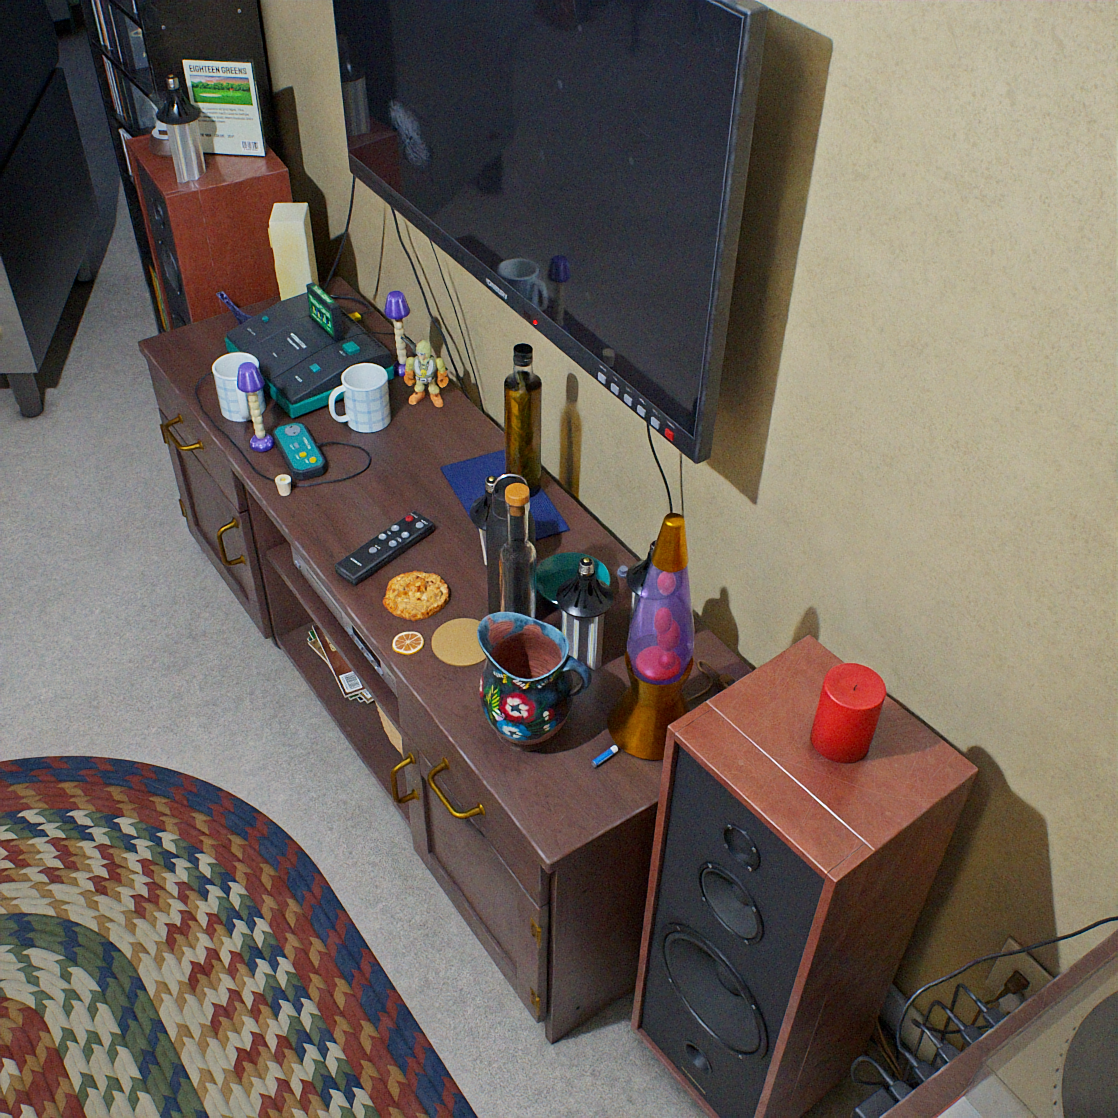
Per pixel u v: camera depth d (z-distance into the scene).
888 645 1.717
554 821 1.698
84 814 2.351
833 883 1.370
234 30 2.610
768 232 1.593
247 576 2.487
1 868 2.268
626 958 2.024
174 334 2.498
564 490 2.343
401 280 2.586
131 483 3.029
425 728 1.883
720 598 2.032
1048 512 1.389
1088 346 1.261
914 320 1.444
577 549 2.079
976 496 1.471
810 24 1.401
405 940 2.184
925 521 1.560
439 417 2.324
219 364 2.282
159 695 2.563
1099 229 1.200
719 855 1.569
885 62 1.335
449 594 1.995
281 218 2.415
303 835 2.332
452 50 1.808
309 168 2.762
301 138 2.733
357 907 2.228
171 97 2.355
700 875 1.627
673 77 1.428
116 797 2.379
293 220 2.410
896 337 1.478
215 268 2.548
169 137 2.384
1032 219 1.258
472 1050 2.047
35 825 2.330
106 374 3.340
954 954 1.873
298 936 2.182
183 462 2.608
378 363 2.352
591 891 1.802
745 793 1.445
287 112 2.742
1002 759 1.613
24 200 3.030
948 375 1.433
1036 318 1.301
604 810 1.713
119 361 3.383
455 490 2.172
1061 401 1.316
